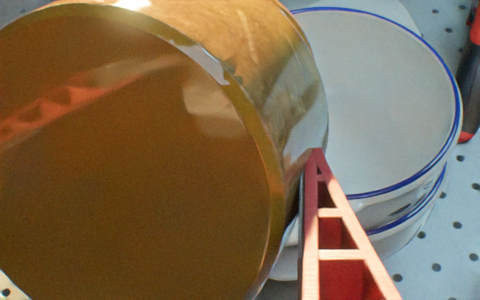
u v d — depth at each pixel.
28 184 0.170
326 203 0.163
